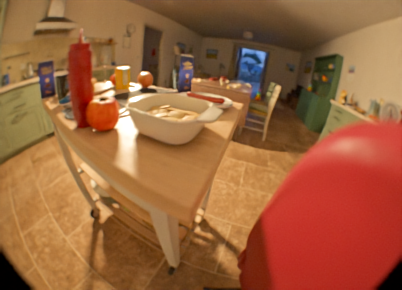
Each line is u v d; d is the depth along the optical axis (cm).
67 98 33.6
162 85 466.6
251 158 166.6
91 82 22.6
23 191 44.4
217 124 34.3
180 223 44.8
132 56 308.2
